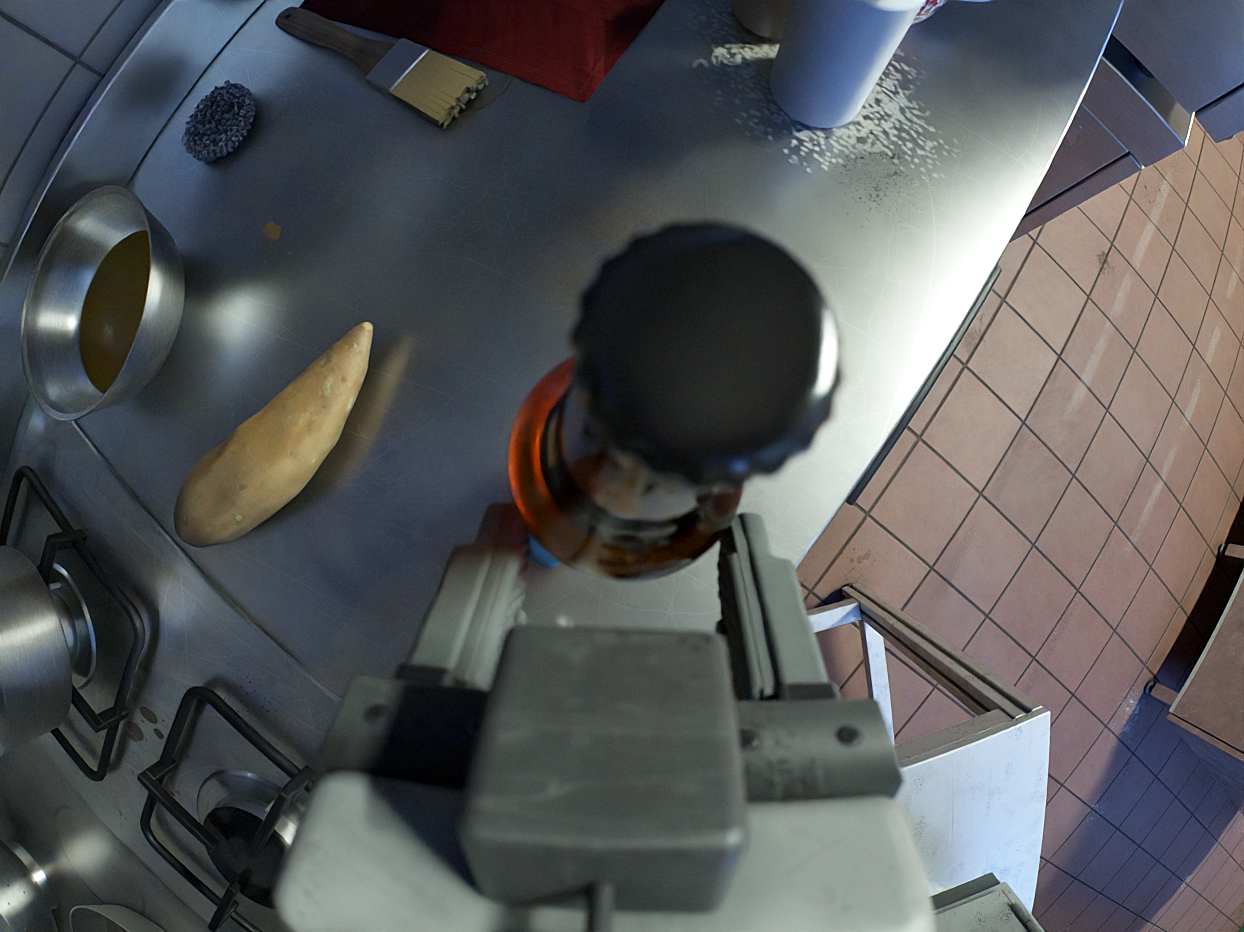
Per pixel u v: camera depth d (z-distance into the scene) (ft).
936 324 1.098
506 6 1.084
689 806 0.198
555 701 0.240
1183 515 3.919
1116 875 4.136
